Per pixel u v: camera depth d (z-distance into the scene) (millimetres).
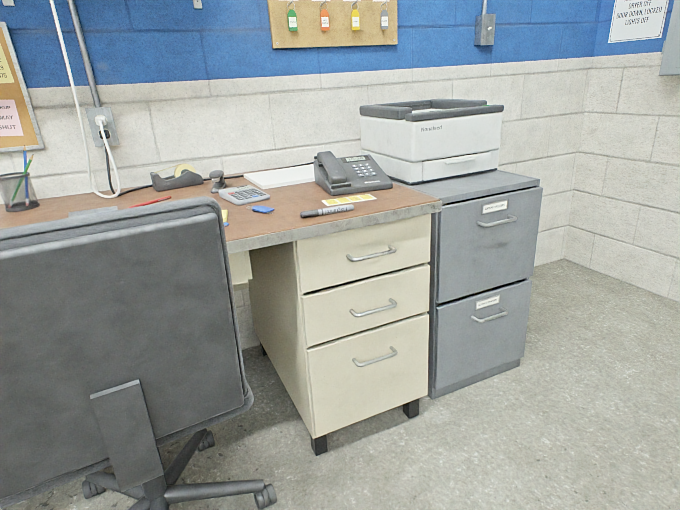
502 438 1382
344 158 1407
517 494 1202
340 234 1099
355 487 1247
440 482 1248
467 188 1375
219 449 1402
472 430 1418
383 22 1667
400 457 1334
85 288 641
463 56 1906
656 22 1931
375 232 1141
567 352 1771
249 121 1619
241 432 1463
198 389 802
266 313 1556
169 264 687
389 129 1484
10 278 591
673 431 1379
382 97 1808
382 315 1239
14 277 593
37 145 1365
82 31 1338
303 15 1564
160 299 702
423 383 1396
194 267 709
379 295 1212
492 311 1515
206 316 753
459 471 1278
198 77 1504
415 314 1290
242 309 1845
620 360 1709
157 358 739
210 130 1573
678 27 1753
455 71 1912
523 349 1652
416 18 1763
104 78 1396
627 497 1181
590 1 2097
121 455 754
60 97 1365
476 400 1543
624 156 2168
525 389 1583
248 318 1870
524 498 1191
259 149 1665
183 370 772
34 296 613
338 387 1254
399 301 1248
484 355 1570
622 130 2152
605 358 1724
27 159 1380
